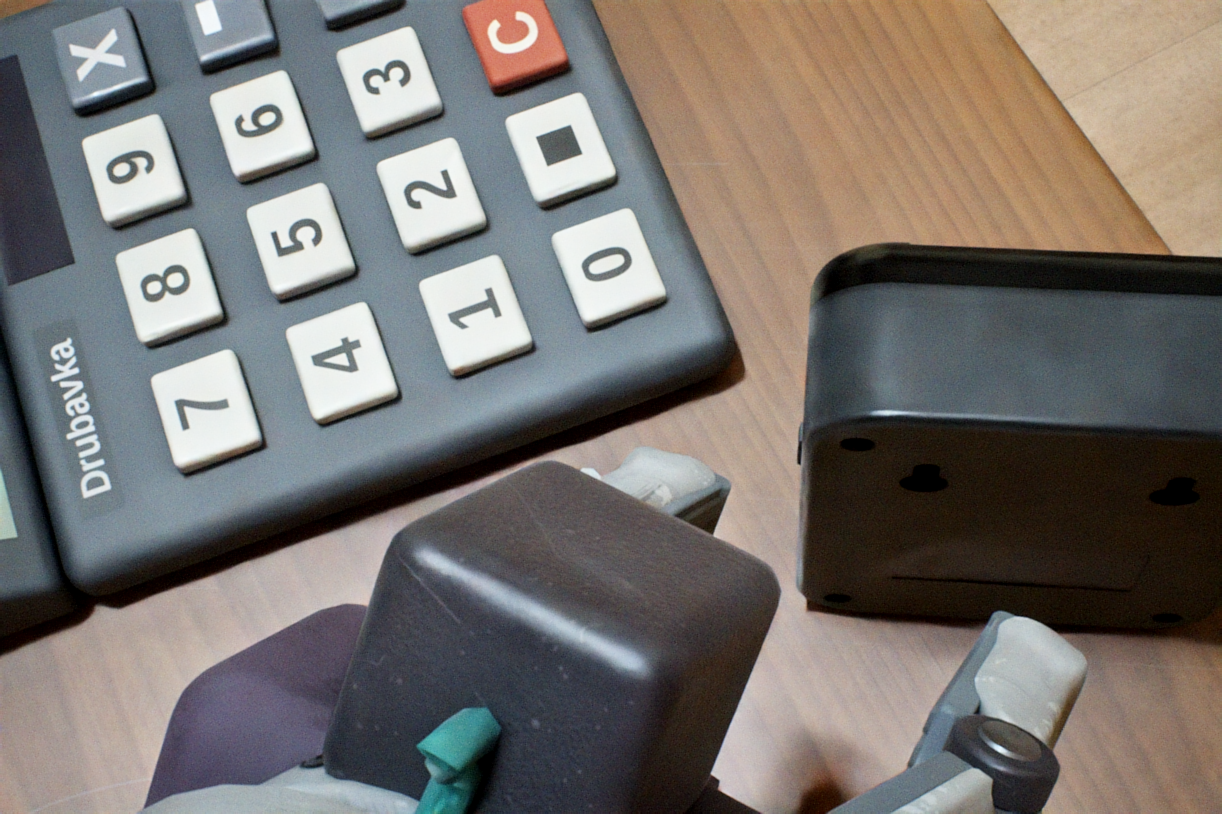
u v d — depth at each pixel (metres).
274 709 0.148
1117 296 0.302
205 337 0.407
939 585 0.370
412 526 0.135
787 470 0.405
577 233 0.403
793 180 0.431
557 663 0.129
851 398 0.301
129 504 0.394
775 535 0.400
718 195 0.431
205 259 0.409
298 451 0.396
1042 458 0.305
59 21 0.440
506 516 0.140
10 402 0.405
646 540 0.144
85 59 0.429
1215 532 0.329
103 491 0.395
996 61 0.438
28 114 0.431
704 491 0.247
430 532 0.134
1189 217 1.410
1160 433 0.293
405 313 0.405
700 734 0.141
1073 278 0.303
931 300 0.304
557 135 0.413
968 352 0.300
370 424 0.397
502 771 0.133
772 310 0.419
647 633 0.129
